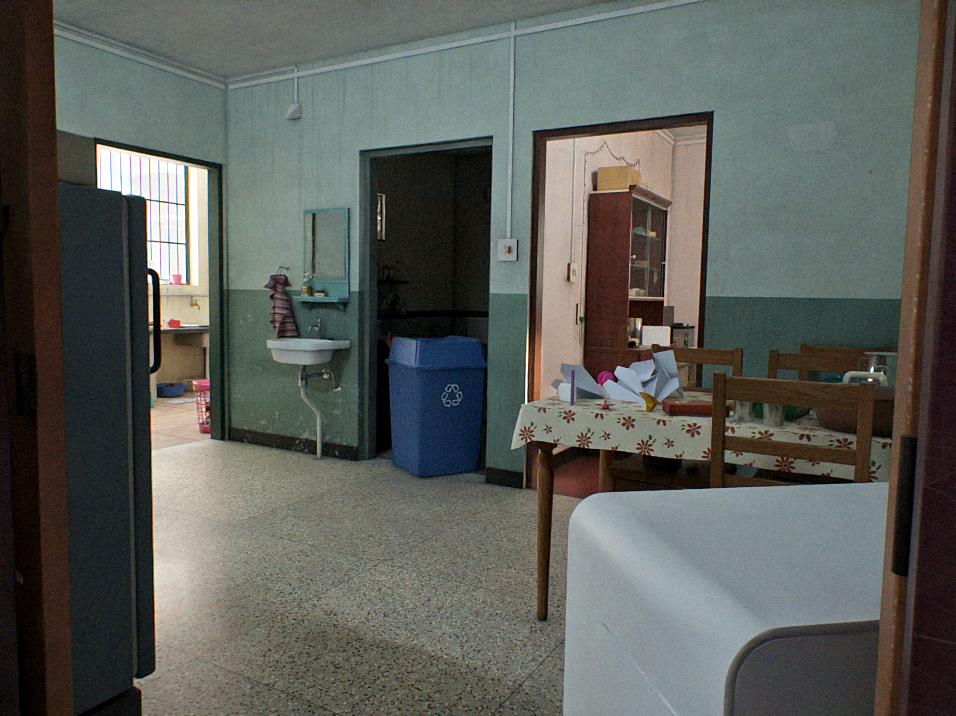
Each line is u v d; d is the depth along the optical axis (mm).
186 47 4528
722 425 1909
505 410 4184
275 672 2092
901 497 398
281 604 2551
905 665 361
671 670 612
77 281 1502
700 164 6626
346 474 4418
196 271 8142
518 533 3369
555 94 3906
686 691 585
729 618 561
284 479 4271
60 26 4135
